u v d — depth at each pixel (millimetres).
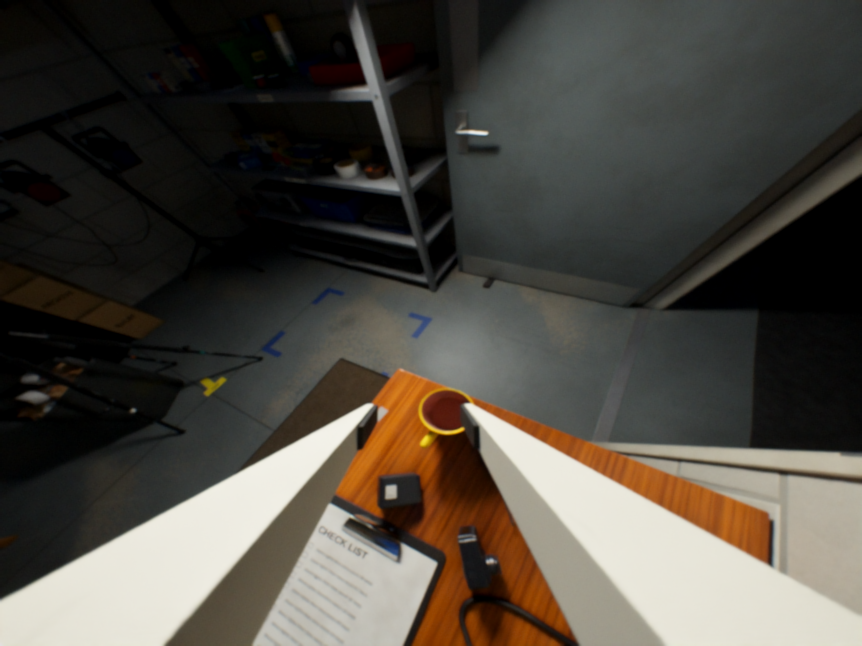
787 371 1238
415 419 510
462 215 1393
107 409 1170
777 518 370
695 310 1484
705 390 1244
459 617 350
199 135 1924
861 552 285
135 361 1836
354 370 1554
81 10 1368
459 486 438
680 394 1249
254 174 1399
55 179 1613
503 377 1413
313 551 411
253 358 1640
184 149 2017
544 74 766
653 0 585
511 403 1330
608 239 1178
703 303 1502
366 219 1473
